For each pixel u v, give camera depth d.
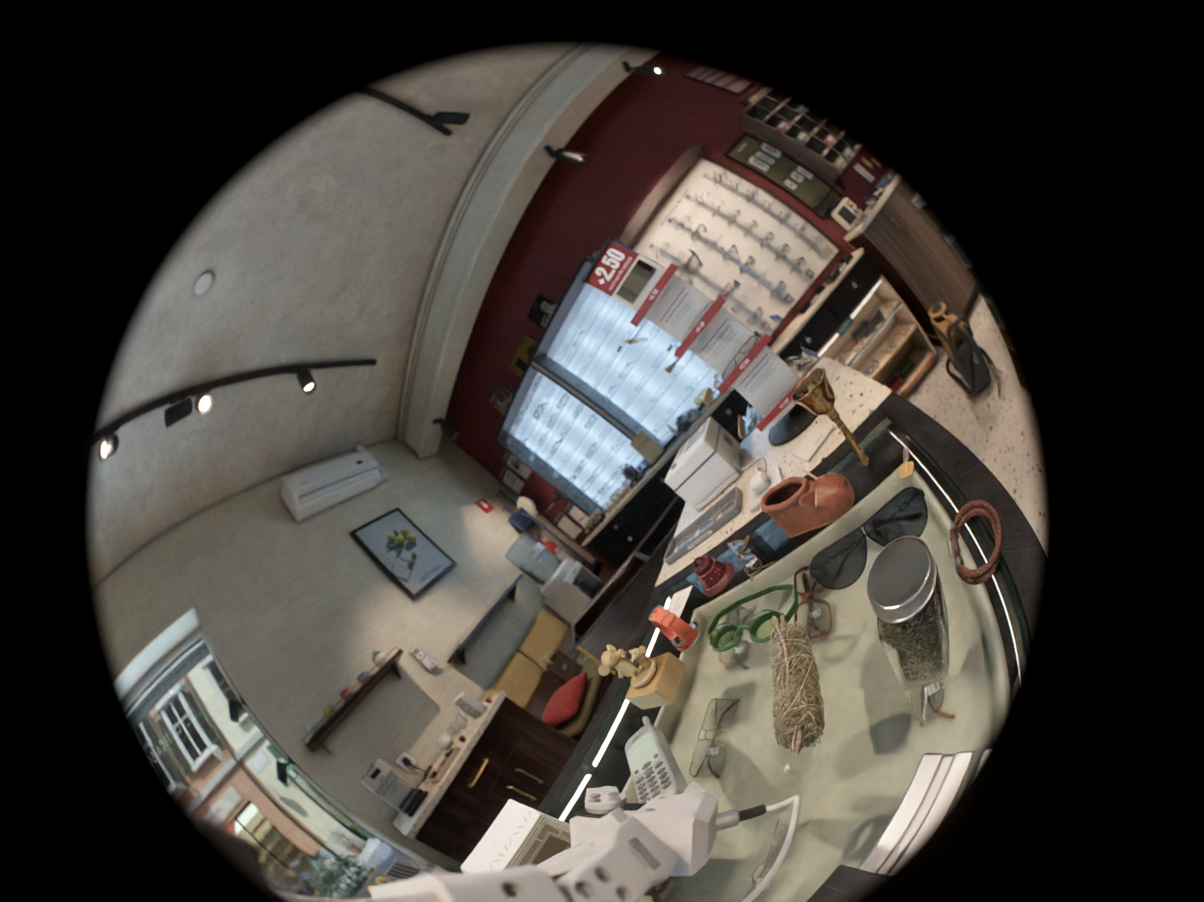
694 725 0.414
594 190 1.300
